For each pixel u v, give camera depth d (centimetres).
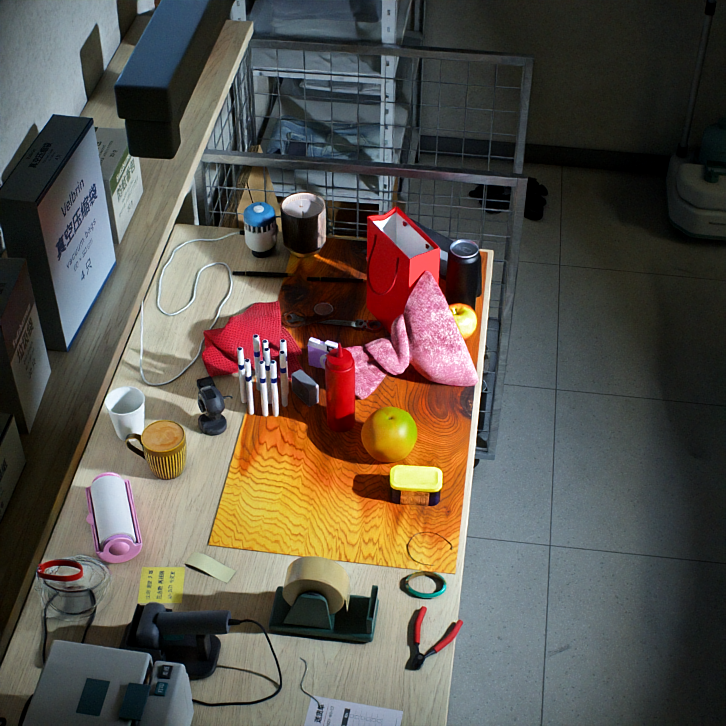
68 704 176.7
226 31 238.2
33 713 175.7
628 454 351.3
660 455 350.7
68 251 167.3
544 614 312.3
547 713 291.4
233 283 269.8
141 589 211.1
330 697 195.0
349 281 268.2
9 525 150.0
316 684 196.8
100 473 230.6
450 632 202.3
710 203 406.5
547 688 296.5
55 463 157.3
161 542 218.5
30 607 208.6
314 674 198.2
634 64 423.0
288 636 203.6
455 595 208.8
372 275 254.1
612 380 373.3
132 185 193.5
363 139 368.2
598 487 342.6
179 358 252.9
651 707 291.5
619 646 304.5
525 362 379.8
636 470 346.8
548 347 384.5
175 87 83.6
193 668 197.6
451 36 427.8
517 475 346.7
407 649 201.2
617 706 292.1
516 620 311.3
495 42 426.5
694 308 396.5
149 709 177.3
